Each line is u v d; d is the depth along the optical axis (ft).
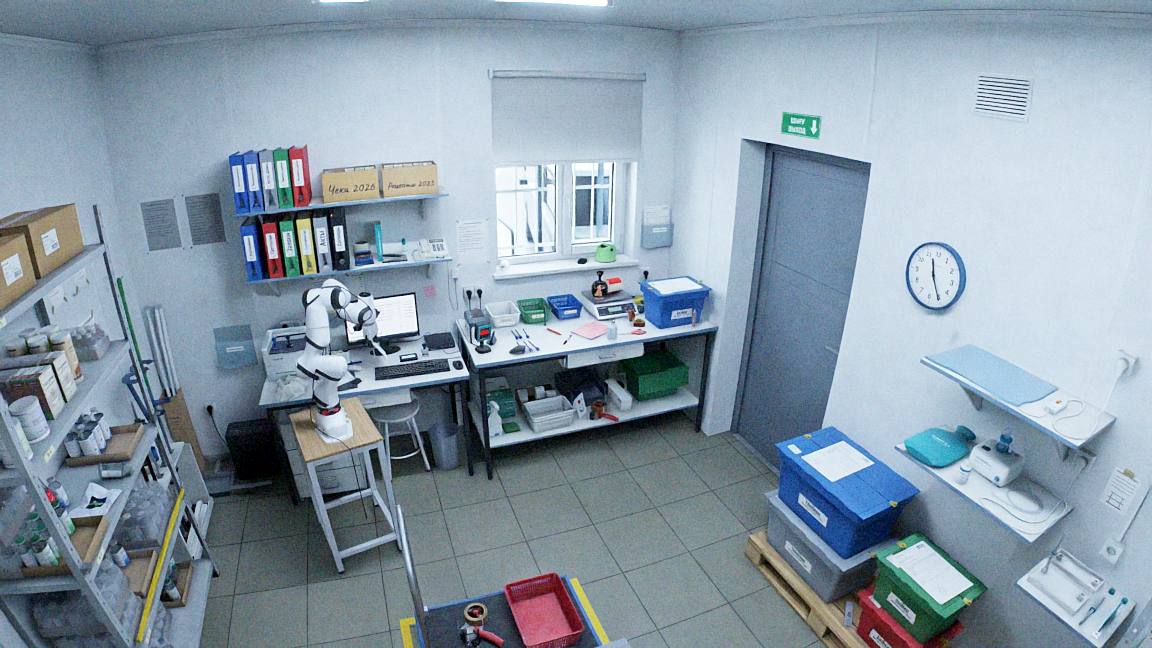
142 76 8.169
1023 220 5.544
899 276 7.454
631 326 11.976
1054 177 5.089
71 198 7.005
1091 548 4.863
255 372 10.926
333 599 8.161
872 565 7.716
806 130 8.773
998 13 5.227
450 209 11.358
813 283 10.091
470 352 10.678
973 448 5.897
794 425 11.031
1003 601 5.967
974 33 5.650
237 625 7.375
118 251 8.728
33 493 3.840
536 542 9.738
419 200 11.050
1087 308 4.912
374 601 8.224
